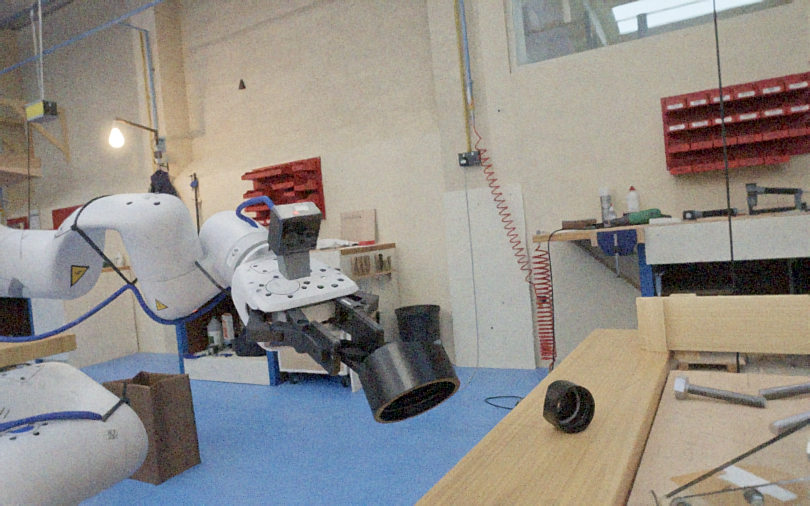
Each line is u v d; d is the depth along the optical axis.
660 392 0.948
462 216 3.648
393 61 4.161
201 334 4.269
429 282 3.818
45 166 6.553
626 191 3.155
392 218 3.924
